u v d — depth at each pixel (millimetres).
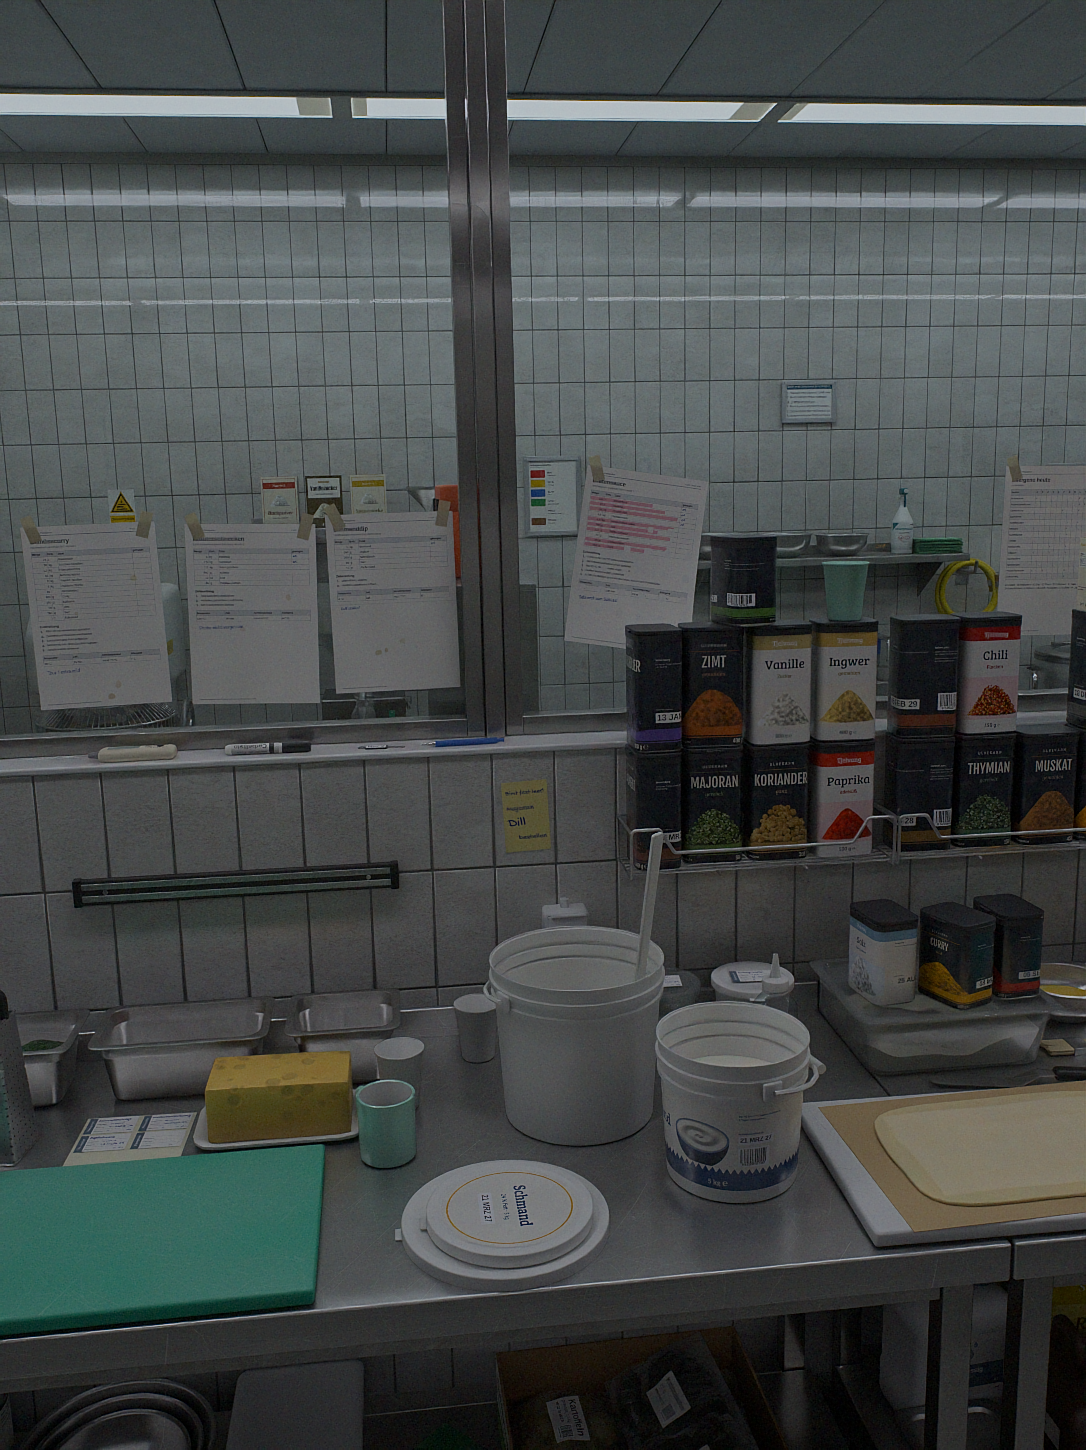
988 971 1915
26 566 2019
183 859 2032
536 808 2086
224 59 3732
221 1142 1769
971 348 5242
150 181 4750
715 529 5255
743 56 3808
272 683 2096
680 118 4417
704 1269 1466
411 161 4846
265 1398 2041
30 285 4767
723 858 2041
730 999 2021
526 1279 1435
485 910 2110
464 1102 1877
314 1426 1977
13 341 4797
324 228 4854
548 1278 1444
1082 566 2071
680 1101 1601
